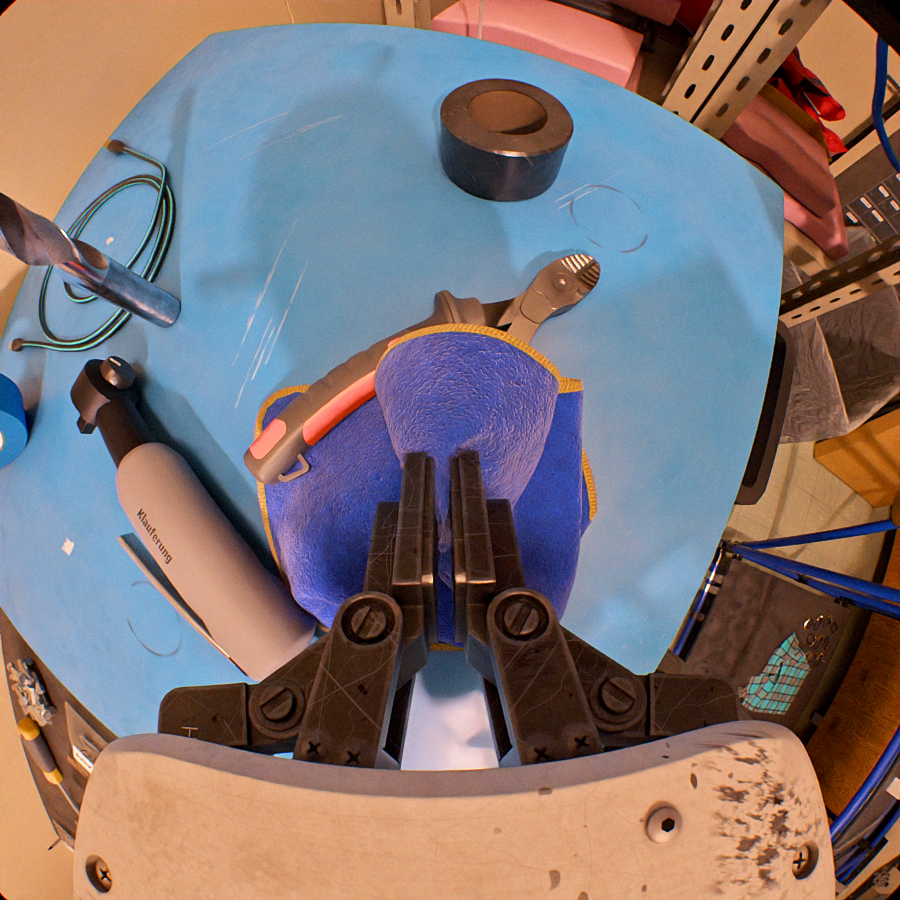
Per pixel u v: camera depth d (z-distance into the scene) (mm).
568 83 176
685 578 170
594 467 171
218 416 173
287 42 180
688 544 170
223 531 147
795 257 316
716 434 171
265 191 176
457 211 174
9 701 208
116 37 109
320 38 179
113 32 101
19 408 152
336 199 175
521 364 116
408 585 63
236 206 175
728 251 173
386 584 71
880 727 649
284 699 51
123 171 178
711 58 154
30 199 150
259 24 241
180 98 179
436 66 177
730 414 171
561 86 176
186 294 174
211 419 173
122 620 171
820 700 1150
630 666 169
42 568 172
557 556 145
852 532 576
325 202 175
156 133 179
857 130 370
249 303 174
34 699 176
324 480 153
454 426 101
